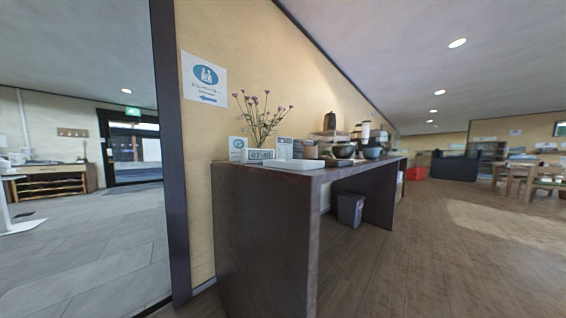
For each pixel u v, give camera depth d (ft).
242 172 1.316
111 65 5.016
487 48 4.164
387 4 2.941
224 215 1.829
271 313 1.062
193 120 2.039
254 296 1.275
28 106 6.940
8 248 3.318
